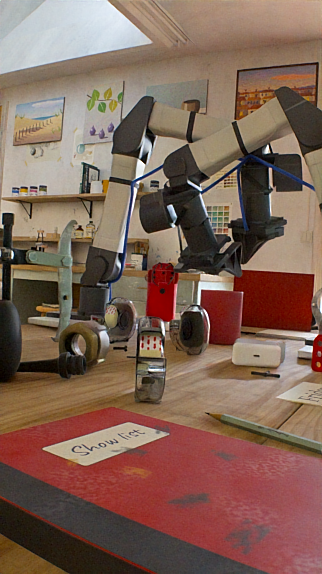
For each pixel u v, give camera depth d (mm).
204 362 694
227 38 3449
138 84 3983
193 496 216
